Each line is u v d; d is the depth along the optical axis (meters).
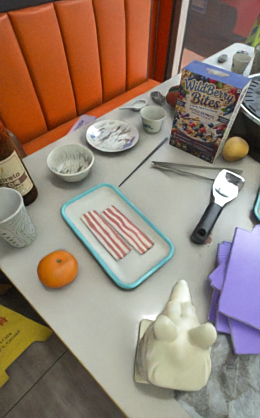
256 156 0.630
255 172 0.613
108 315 0.394
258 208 0.524
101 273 0.435
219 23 2.530
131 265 0.443
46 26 0.883
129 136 0.657
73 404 0.901
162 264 0.433
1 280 1.160
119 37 1.149
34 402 0.899
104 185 0.538
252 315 0.343
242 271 0.382
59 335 0.373
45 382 0.936
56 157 0.554
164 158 0.626
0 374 0.888
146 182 0.573
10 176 0.432
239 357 0.367
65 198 0.531
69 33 0.962
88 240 0.463
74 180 0.533
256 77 0.687
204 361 0.256
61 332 0.375
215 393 0.339
